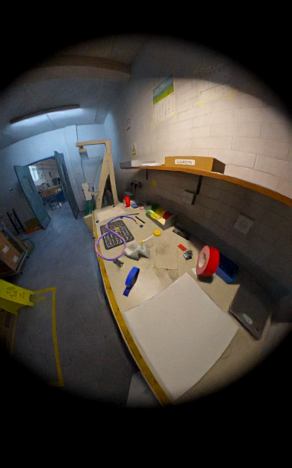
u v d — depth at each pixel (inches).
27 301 20.49
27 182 64.82
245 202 11.27
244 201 11.42
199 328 6.69
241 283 9.51
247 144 7.05
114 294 12.72
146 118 25.00
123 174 67.76
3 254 24.32
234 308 6.75
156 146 28.06
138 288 13.68
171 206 32.80
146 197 47.44
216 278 12.81
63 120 45.84
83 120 58.16
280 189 4.76
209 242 21.72
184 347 5.01
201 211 22.08
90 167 100.97
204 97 7.61
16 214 68.21
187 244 21.52
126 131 41.49
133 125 33.75
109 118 56.71
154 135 26.31
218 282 12.03
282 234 5.24
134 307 10.84
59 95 18.42
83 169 97.82
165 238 24.01
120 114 39.10
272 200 6.42
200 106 9.69
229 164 11.77
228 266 13.95
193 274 14.70
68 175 91.64
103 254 20.21
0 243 24.01
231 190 13.35
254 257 10.41
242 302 6.85
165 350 5.15
